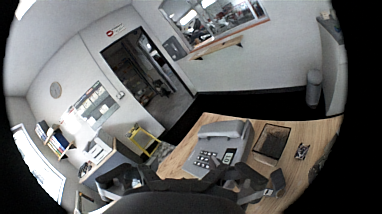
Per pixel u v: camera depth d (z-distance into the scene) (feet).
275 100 3.355
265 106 3.599
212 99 6.854
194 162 0.869
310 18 0.931
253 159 0.596
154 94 15.346
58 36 3.079
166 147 4.049
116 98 5.565
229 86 5.742
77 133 3.932
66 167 2.255
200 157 0.881
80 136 3.997
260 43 3.103
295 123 0.494
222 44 3.931
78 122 4.121
